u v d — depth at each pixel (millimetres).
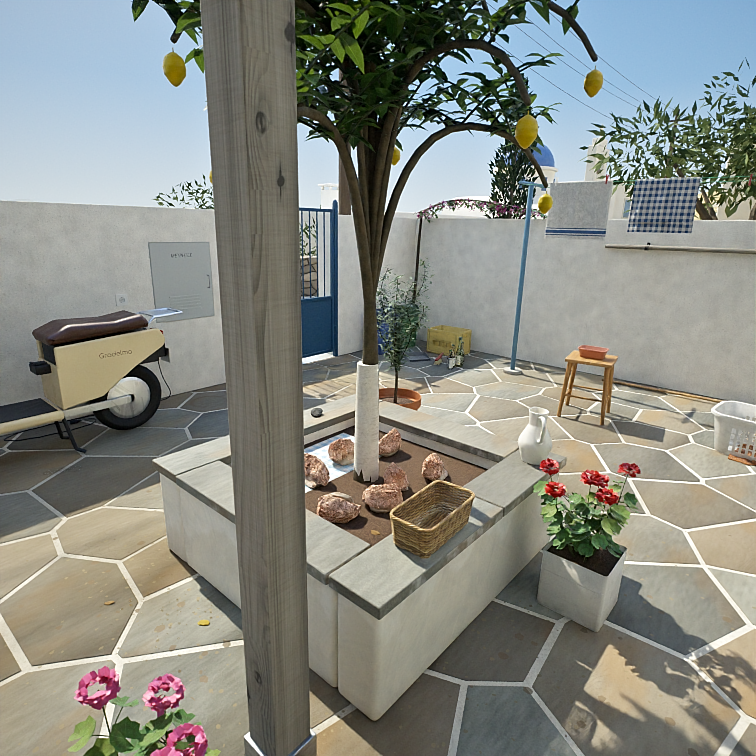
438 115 1886
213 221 4065
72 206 3305
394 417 2570
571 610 1821
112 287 3594
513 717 1460
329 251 5230
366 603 1315
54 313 3356
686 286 4308
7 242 3087
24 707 1460
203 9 808
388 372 4885
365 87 1407
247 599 1121
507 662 1645
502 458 2163
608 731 1426
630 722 1453
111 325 3026
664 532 2377
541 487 1866
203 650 1673
